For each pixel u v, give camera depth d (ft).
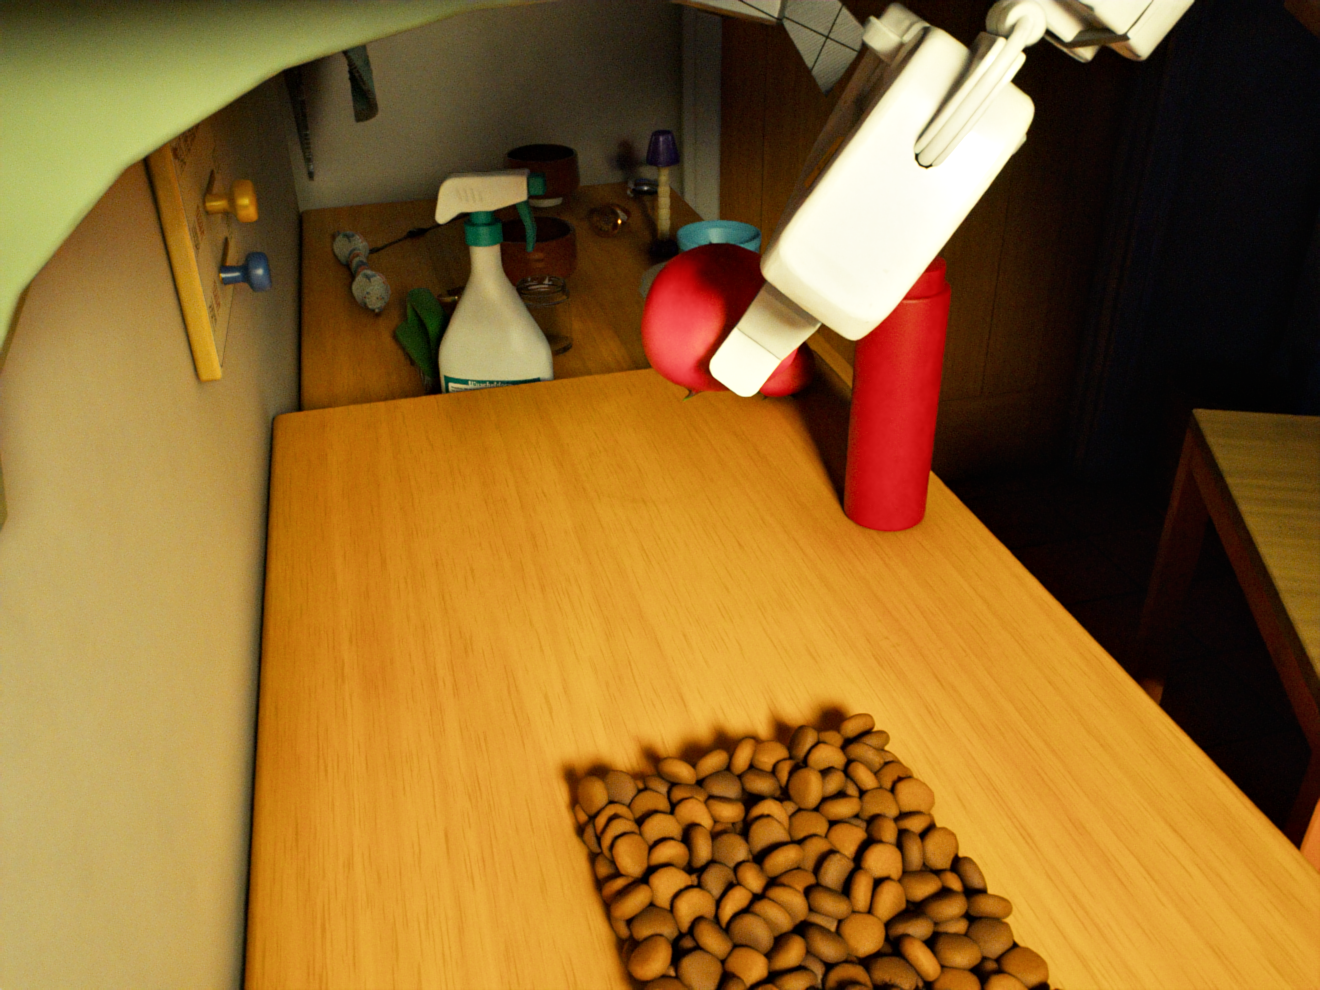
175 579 1.577
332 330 4.562
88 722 1.089
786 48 6.530
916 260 0.955
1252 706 6.275
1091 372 8.056
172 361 1.795
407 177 6.122
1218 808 1.791
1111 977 1.536
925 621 2.216
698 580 2.347
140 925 1.162
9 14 0.633
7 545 0.941
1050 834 1.751
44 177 0.677
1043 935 1.595
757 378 1.210
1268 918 1.613
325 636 2.205
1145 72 7.057
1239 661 6.607
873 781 1.740
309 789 1.857
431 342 3.936
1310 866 1.694
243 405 2.580
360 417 3.011
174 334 1.847
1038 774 1.860
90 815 1.053
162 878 1.274
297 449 2.863
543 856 1.730
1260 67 7.118
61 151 0.673
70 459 1.158
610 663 2.121
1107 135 7.328
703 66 6.179
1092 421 8.159
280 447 2.874
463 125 6.066
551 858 1.726
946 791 1.831
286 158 5.603
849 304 0.976
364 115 3.499
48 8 0.636
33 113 0.660
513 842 1.754
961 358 7.883
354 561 2.426
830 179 0.945
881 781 1.761
